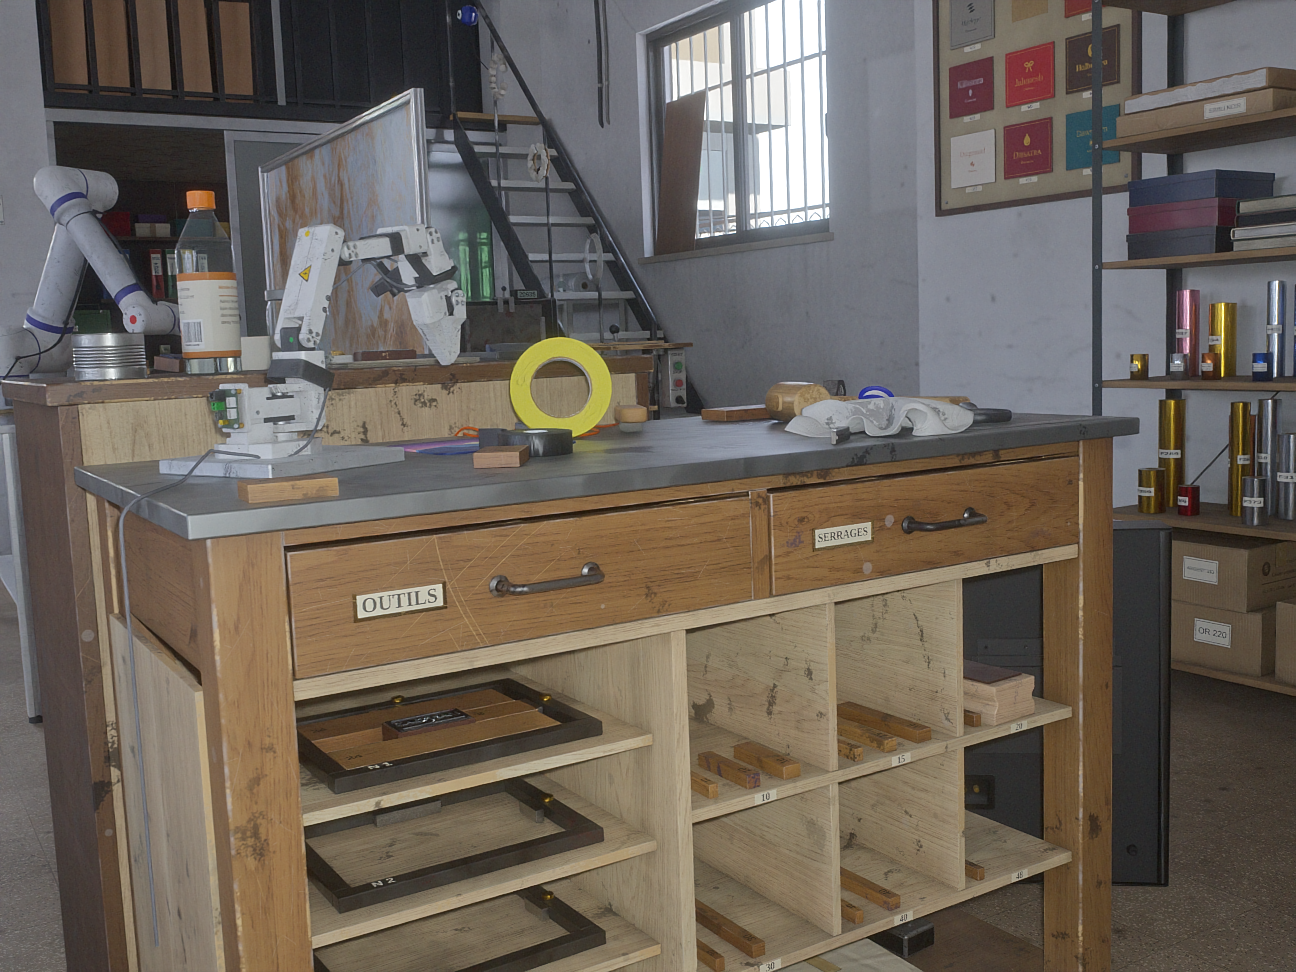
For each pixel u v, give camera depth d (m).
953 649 1.583
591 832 1.399
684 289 6.530
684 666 1.355
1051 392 4.107
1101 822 1.728
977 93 4.229
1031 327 4.151
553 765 1.332
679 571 1.332
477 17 6.943
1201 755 3.015
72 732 1.748
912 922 1.879
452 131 7.321
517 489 1.196
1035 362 4.150
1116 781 2.328
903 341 5.224
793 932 1.522
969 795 2.391
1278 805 2.690
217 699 1.094
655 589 1.318
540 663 1.613
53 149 6.239
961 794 1.604
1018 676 1.672
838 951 1.682
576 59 7.233
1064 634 1.700
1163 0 3.397
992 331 4.293
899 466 1.490
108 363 1.649
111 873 1.652
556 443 1.435
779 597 1.410
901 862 1.701
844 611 1.753
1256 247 3.131
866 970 1.628
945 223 4.428
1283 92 3.056
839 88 5.408
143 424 1.634
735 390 6.238
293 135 6.859
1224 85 3.132
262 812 1.116
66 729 1.801
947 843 1.624
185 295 1.706
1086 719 1.695
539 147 6.294
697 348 6.480
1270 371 3.163
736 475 1.329
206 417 1.675
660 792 1.392
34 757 3.340
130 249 8.601
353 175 4.711
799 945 1.489
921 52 4.448
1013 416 1.768
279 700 1.117
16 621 5.091
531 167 6.395
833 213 5.514
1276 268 3.427
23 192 6.184
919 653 1.635
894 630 1.671
